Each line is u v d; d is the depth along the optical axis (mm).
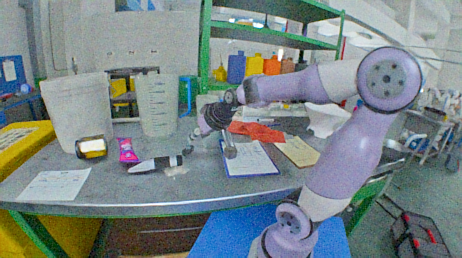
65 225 600
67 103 405
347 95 163
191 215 1064
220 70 1078
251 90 274
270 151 621
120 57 3766
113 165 456
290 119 1008
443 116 1949
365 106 148
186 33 3966
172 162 473
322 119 732
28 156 441
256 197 418
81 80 414
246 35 979
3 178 316
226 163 524
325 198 191
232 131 745
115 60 3758
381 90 125
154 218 998
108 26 3346
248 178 468
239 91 298
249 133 732
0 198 236
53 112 401
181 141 641
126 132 674
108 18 3261
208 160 536
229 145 388
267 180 464
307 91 194
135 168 433
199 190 408
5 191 260
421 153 2239
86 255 701
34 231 327
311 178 213
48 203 280
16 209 256
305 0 803
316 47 1056
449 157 2078
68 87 391
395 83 114
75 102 420
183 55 4191
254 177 473
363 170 158
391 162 587
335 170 176
